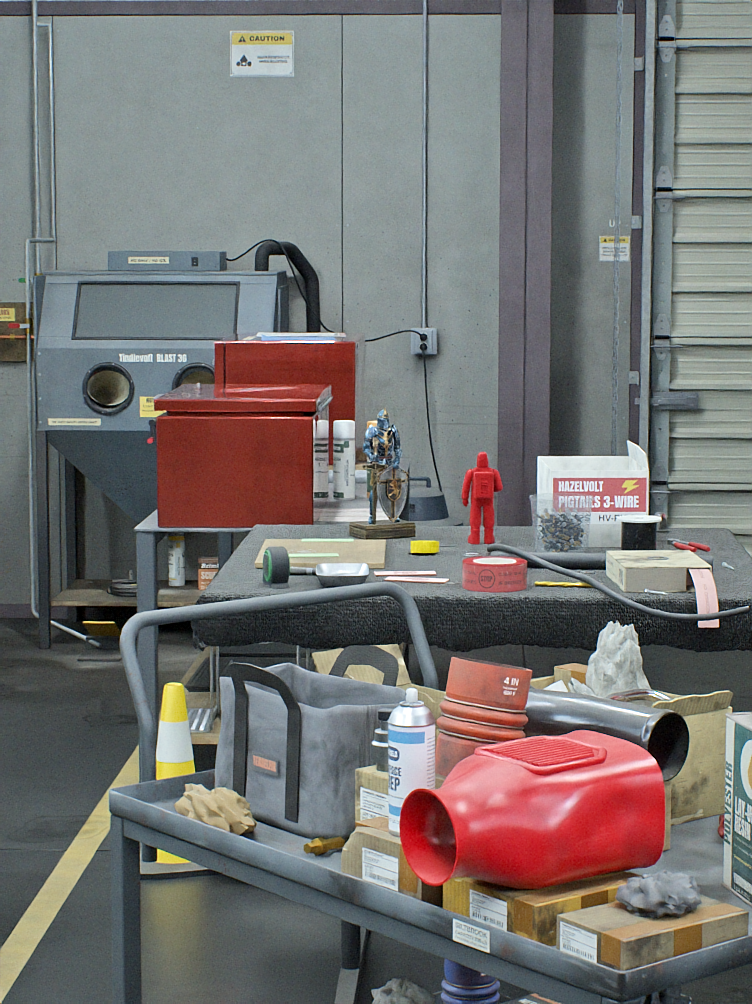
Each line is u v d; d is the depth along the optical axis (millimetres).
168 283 8547
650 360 8996
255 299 8499
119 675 8058
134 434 8458
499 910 2912
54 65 8971
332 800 3347
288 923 5181
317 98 8938
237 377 7208
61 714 7409
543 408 8744
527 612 4147
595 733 3067
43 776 6570
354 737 3348
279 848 3331
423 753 3051
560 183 8933
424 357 8885
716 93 8840
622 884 2950
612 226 8942
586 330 8998
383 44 8900
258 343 7192
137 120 8982
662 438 8988
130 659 3611
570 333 9002
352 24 8896
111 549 9197
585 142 8909
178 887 5463
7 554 9220
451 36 8884
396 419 9077
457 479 9095
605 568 4470
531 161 8631
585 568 4477
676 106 8870
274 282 8535
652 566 4196
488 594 4172
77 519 9189
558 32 8862
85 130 8997
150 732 3588
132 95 8971
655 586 4195
